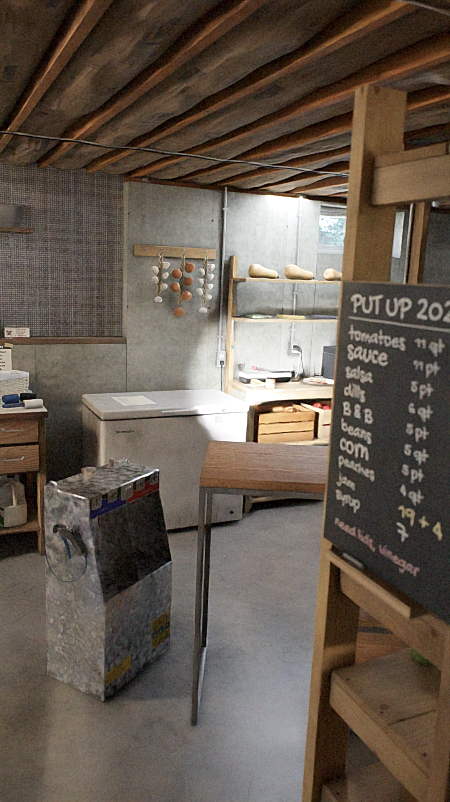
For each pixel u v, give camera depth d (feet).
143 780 7.028
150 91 7.437
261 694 8.549
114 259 14.277
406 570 3.537
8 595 10.814
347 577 4.252
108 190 13.932
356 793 4.575
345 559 3.974
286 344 16.184
